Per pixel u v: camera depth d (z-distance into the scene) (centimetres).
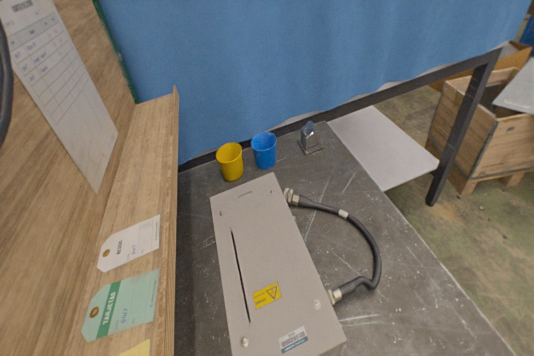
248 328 37.1
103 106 41.3
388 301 41.9
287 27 68.1
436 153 170.2
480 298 114.1
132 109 55.4
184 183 71.1
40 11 30.2
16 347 18.7
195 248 55.4
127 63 58.6
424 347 36.9
